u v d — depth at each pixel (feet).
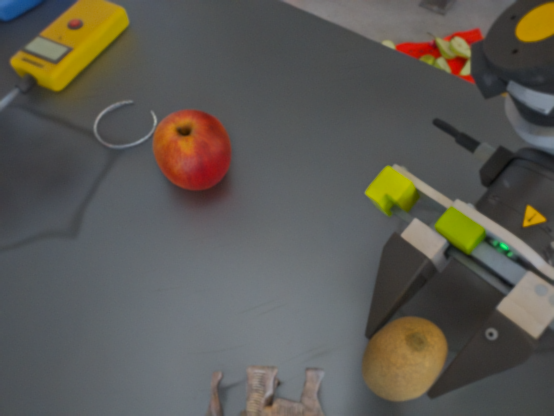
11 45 1.791
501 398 1.128
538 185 0.829
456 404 1.121
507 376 1.154
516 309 0.796
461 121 1.582
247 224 1.380
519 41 0.734
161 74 1.706
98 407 1.121
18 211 1.407
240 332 1.214
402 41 5.696
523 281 0.817
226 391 1.139
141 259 1.323
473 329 1.215
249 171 1.479
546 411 1.112
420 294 1.265
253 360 1.177
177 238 1.357
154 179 1.465
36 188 1.449
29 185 1.455
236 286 1.279
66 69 1.634
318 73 1.704
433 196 0.946
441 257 0.928
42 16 1.880
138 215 1.397
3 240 1.356
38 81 1.643
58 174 1.477
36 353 1.188
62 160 1.505
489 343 0.794
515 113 0.854
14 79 1.696
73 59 1.648
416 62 1.732
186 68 1.721
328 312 1.240
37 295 1.269
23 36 1.818
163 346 1.196
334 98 1.640
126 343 1.200
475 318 1.230
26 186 1.453
